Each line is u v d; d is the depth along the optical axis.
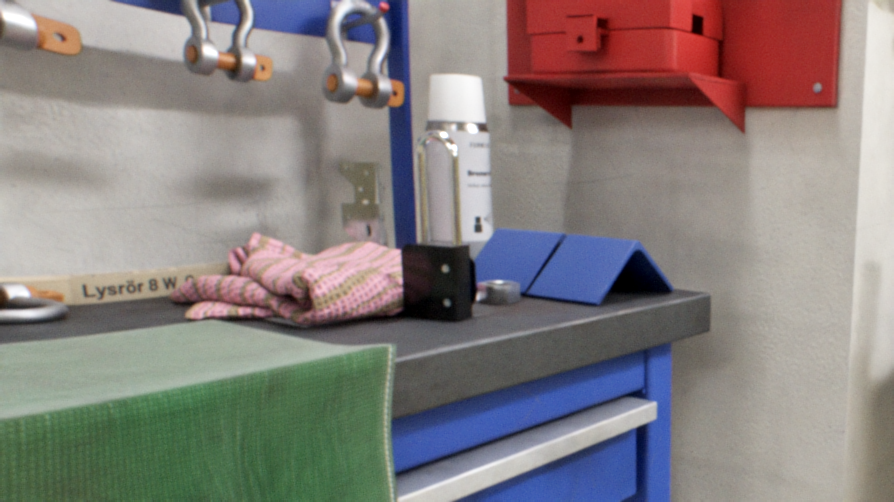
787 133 0.960
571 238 0.799
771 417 1.037
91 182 0.830
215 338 0.551
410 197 0.989
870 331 1.021
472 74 1.161
